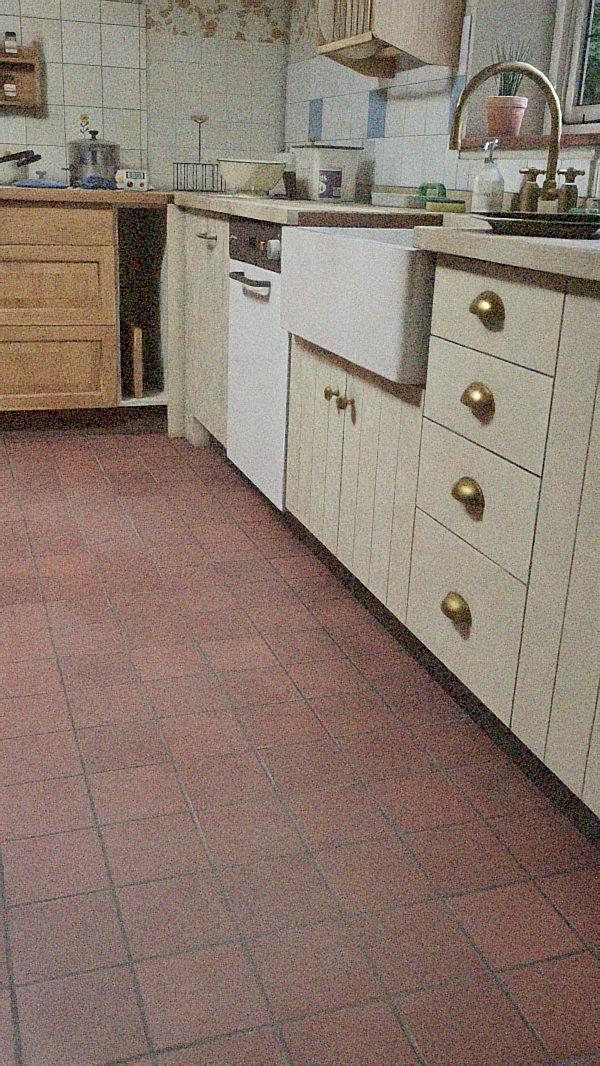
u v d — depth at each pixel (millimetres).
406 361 1883
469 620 1781
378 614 2358
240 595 2479
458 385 1759
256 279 2827
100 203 3577
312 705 1978
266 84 4186
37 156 3638
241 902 1435
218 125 4180
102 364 3772
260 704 1973
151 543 2799
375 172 3415
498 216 1645
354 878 1494
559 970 1335
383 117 3320
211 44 4066
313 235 2247
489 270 1630
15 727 1858
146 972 1303
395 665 2154
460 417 1761
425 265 1826
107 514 3019
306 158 3358
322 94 3823
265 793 1690
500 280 1600
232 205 2909
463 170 2842
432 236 1735
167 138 4133
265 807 1653
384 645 2244
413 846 1571
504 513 1642
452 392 1782
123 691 2001
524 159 2544
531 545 1571
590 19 2745
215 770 1750
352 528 2293
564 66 2807
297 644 2232
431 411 1867
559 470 1482
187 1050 1190
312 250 2261
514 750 1802
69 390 3771
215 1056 1184
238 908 1423
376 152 3395
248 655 2172
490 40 2761
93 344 3742
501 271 1595
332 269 2154
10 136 3935
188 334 3734
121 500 3151
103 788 1686
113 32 3928
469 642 1792
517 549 1612
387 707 1982
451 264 1751
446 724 1928
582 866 1541
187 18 4005
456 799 1695
